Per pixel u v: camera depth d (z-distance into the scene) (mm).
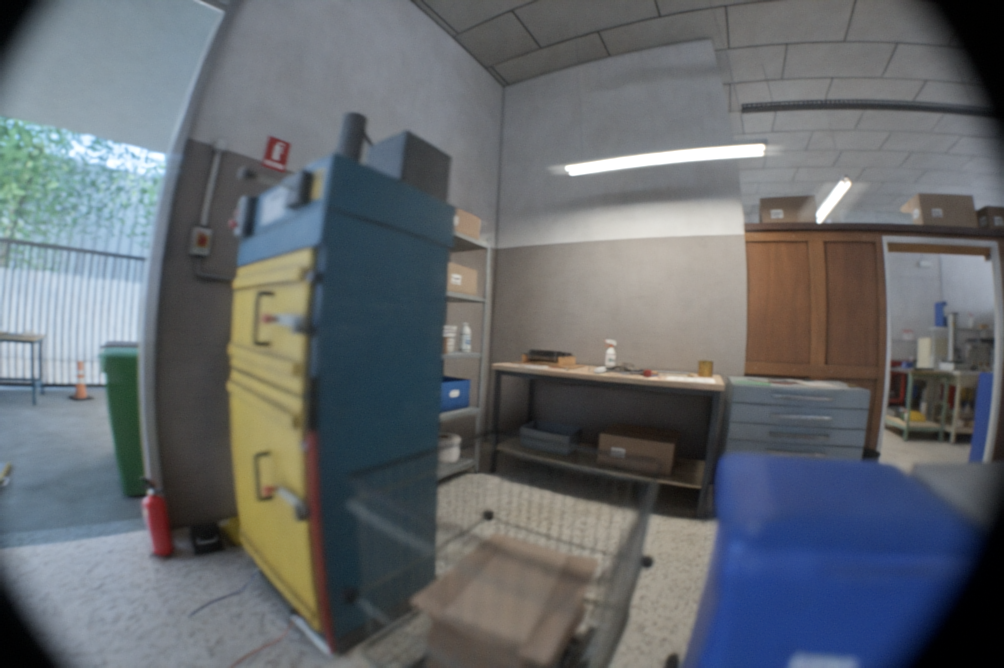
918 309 4308
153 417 1237
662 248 2820
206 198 1470
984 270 3234
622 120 3043
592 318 3145
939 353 2703
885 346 1726
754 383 1911
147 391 1222
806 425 1624
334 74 2047
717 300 2543
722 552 395
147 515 1057
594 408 3073
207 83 1381
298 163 1928
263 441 1052
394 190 1104
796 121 3313
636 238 2952
